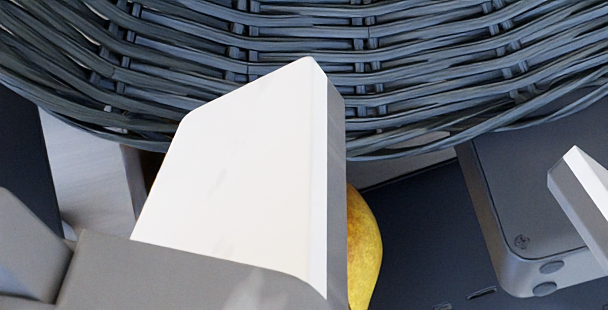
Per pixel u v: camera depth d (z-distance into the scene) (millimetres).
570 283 438
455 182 567
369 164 551
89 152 468
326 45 376
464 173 449
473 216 561
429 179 569
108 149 470
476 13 390
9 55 289
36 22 301
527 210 411
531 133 421
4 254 81
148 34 333
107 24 326
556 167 227
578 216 219
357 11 376
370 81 383
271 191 133
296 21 368
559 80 397
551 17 389
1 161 375
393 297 554
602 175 227
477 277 552
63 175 477
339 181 138
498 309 547
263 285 89
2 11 286
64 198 494
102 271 85
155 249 88
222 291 88
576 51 394
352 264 503
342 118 149
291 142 138
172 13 338
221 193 138
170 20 341
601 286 545
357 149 383
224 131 148
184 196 142
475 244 557
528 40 394
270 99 147
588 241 217
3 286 82
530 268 409
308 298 91
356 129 385
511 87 395
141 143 336
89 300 83
